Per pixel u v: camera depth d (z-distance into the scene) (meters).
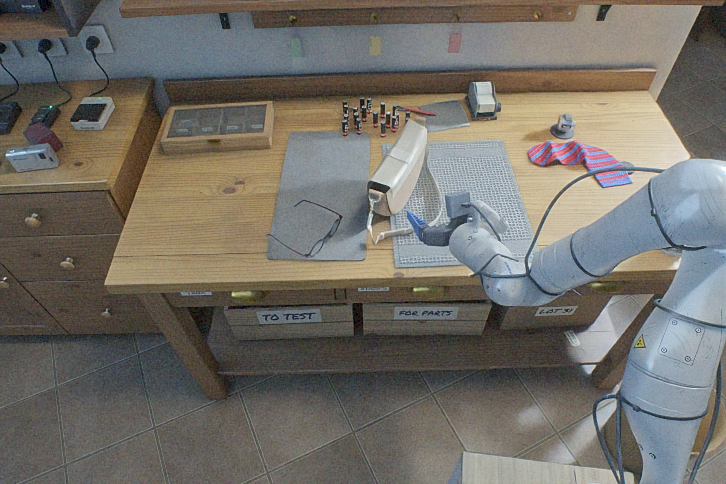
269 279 1.114
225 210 1.246
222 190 1.289
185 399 1.750
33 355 1.864
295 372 1.635
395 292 1.231
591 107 1.476
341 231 1.190
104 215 1.306
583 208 1.226
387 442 1.647
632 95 1.511
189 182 1.310
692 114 2.686
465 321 1.623
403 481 1.570
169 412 1.722
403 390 1.758
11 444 1.655
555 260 0.676
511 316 1.633
